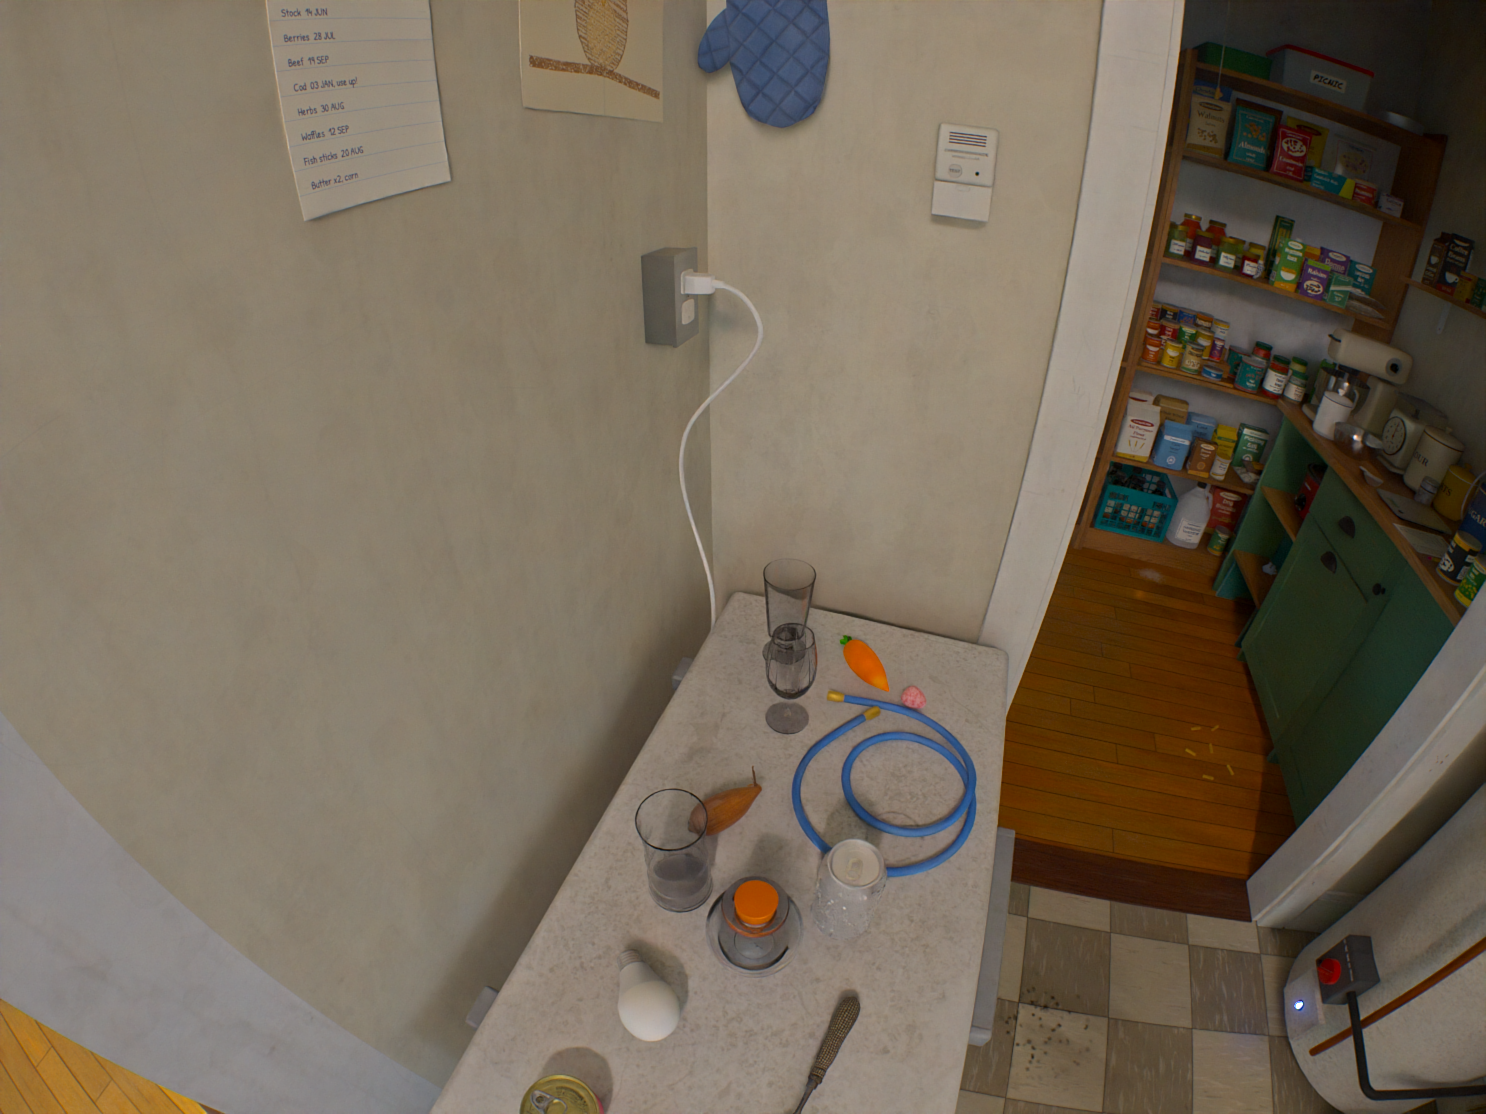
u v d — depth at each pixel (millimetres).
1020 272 784
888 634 1031
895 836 739
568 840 869
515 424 589
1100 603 2434
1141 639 2259
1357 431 1638
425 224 416
